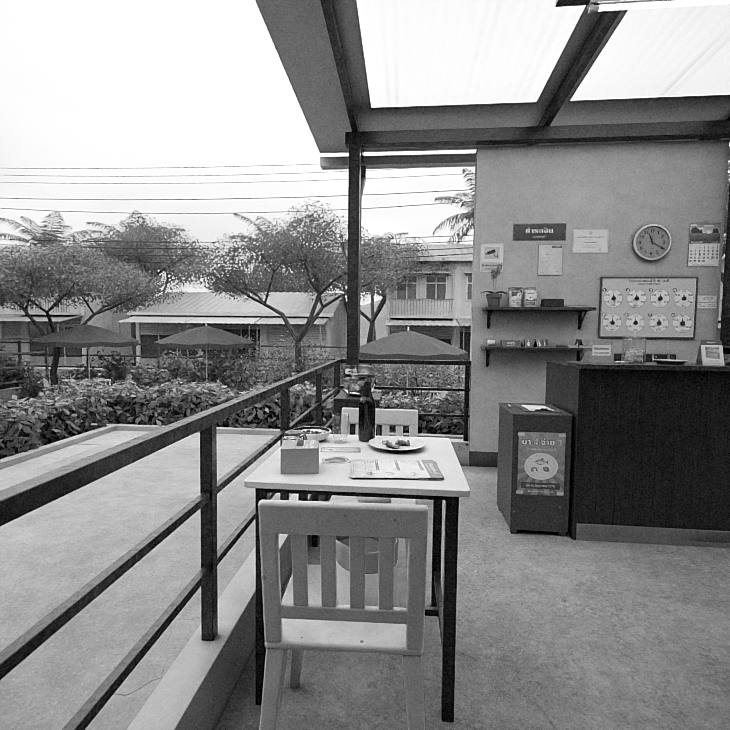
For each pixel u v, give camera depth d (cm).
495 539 278.0
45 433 488.8
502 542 274.2
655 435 271.4
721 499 270.1
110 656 175.8
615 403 272.4
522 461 281.9
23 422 439.3
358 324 422.2
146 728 118.4
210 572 149.8
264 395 201.2
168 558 250.7
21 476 386.1
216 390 607.8
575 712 152.4
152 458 443.1
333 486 143.6
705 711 153.8
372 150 470.3
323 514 109.6
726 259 393.1
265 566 113.6
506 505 295.6
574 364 276.0
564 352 415.0
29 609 204.6
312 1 274.2
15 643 77.0
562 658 177.4
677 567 247.9
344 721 147.7
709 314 402.0
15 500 73.4
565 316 413.1
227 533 282.0
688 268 401.3
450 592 145.4
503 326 418.6
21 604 208.3
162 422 589.4
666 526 273.9
